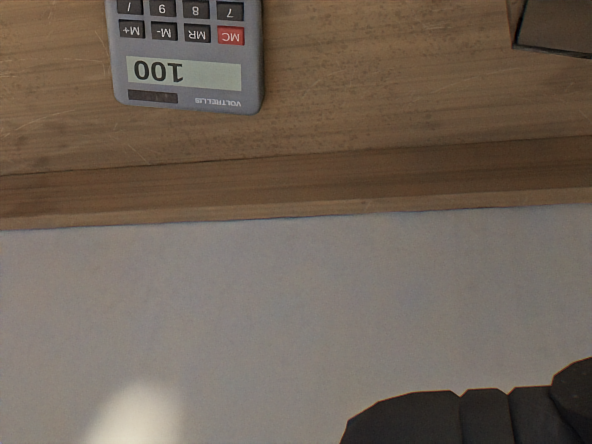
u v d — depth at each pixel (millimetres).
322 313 533
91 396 530
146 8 590
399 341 502
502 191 556
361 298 534
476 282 521
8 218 674
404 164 601
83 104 665
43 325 589
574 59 553
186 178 653
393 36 575
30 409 534
